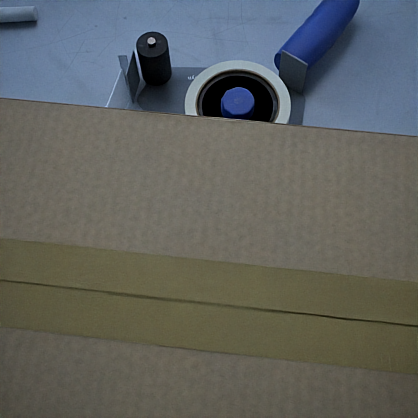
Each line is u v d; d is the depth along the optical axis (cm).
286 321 31.2
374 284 31.9
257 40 66.5
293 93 63.5
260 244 33.0
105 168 35.0
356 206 33.8
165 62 61.0
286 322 31.2
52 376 30.3
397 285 31.9
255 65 58.8
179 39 66.7
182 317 31.3
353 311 31.3
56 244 33.0
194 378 30.2
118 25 67.6
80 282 32.2
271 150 35.3
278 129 35.9
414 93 63.5
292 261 32.5
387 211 33.6
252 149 35.3
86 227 33.5
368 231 33.2
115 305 31.6
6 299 31.8
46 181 34.7
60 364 30.5
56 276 32.3
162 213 33.8
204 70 58.6
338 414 29.4
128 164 35.1
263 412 29.5
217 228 33.4
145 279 32.2
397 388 29.8
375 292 31.7
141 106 63.1
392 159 34.9
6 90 64.3
